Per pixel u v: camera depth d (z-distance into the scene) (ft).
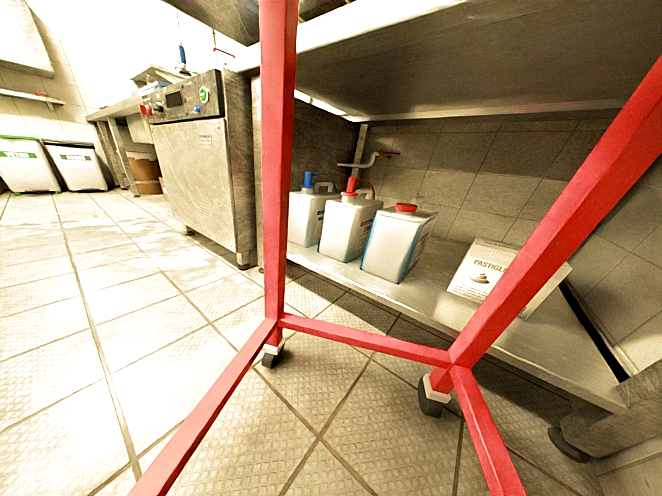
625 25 0.938
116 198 5.870
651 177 1.758
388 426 1.213
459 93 1.877
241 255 2.614
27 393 1.216
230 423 1.162
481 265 1.534
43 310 1.814
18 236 3.126
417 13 0.890
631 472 0.961
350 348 1.711
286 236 1.046
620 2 0.825
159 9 6.078
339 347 1.711
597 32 0.995
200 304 2.054
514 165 2.491
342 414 1.251
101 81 6.347
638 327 1.252
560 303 1.723
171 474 0.625
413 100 2.168
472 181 2.792
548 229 0.717
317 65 1.431
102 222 3.976
